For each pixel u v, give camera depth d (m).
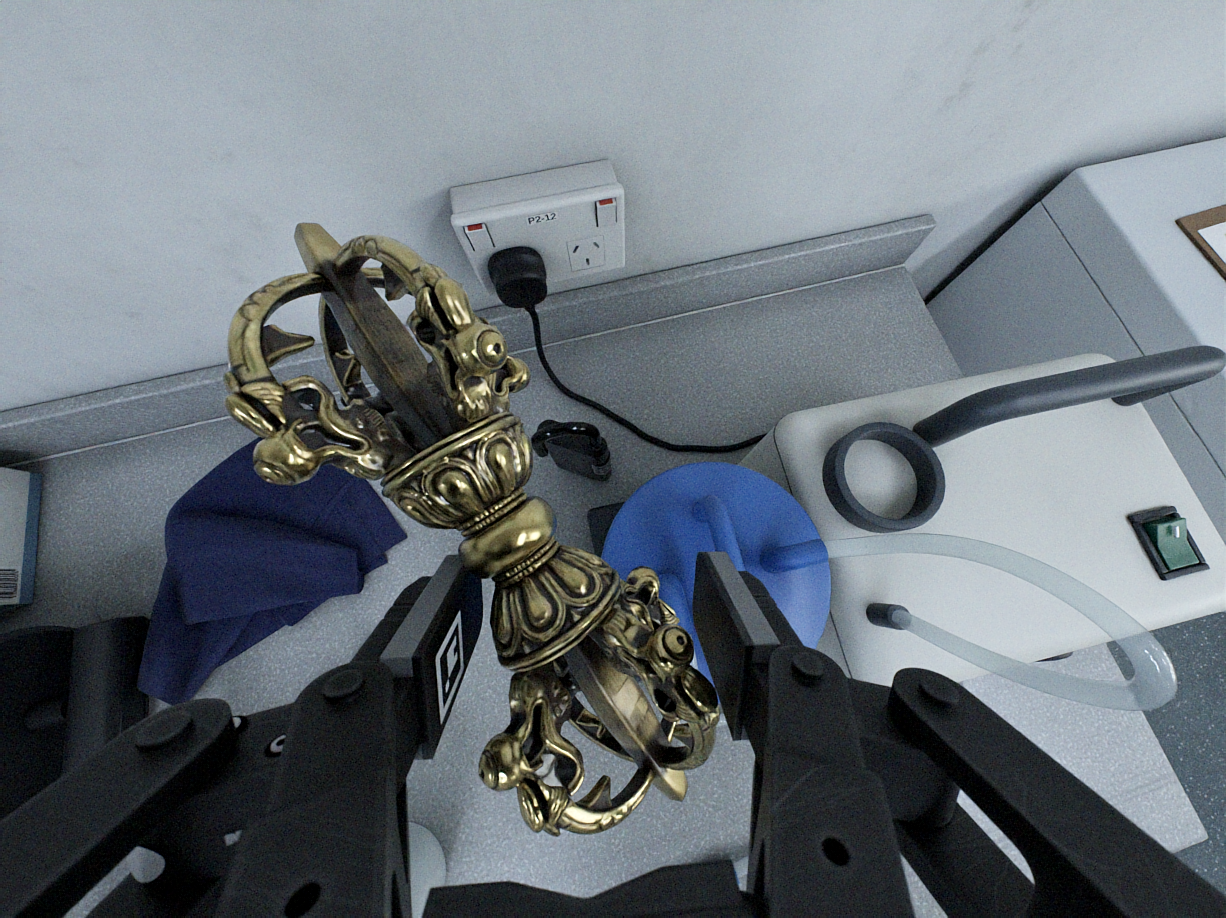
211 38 0.194
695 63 0.257
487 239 0.293
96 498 0.404
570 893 0.329
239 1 0.186
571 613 0.091
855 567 0.239
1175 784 0.361
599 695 0.102
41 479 0.407
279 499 0.400
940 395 0.271
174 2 0.181
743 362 0.464
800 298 0.489
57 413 0.365
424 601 0.085
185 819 0.053
